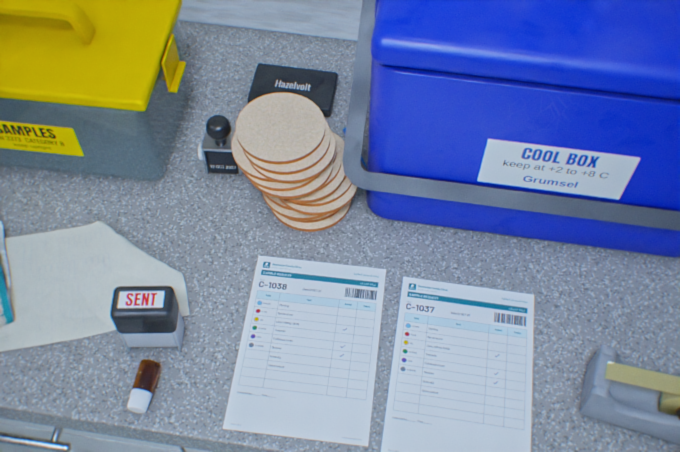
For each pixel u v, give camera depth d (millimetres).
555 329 875
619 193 840
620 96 730
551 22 733
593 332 874
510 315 884
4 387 832
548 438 807
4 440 913
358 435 806
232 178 986
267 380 838
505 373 845
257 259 922
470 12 739
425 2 746
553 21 734
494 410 822
